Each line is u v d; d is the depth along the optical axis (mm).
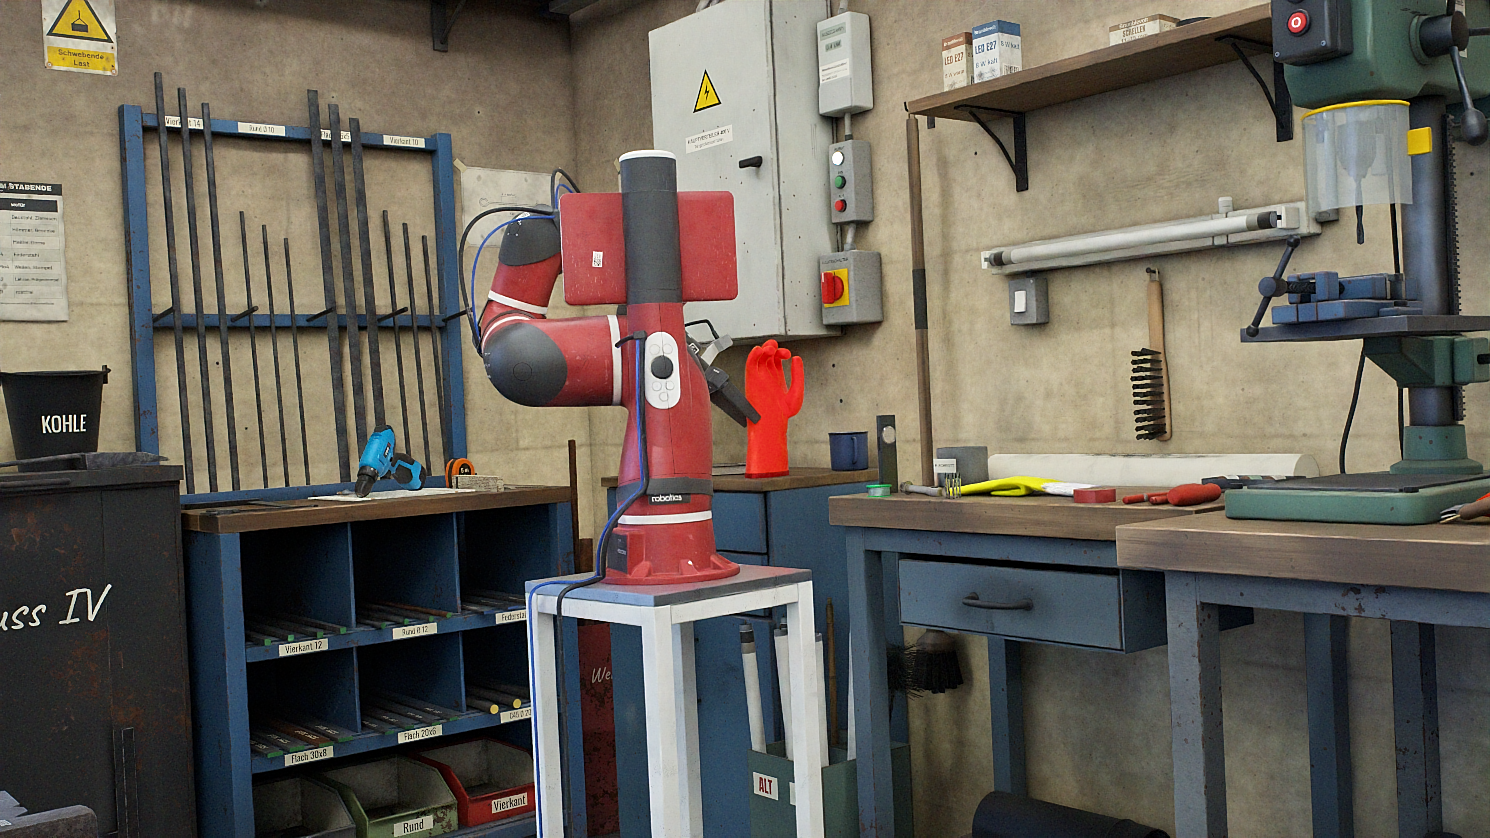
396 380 3555
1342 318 1617
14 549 2662
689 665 2219
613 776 3508
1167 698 2473
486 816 3151
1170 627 1711
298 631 2906
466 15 3699
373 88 3532
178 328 3131
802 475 2847
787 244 2974
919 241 2808
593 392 2049
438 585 3158
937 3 2825
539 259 2394
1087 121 2552
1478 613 1427
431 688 3209
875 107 2975
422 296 3604
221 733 2816
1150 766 2507
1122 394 2518
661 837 1837
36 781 2677
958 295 2815
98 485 2740
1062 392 2623
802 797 2022
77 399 2846
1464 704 2072
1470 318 1682
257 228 3343
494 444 3725
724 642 2860
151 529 2817
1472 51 1803
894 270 2952
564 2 3693
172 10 3230
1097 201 2542
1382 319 1607
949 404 2847
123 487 2779
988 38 2542
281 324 3334
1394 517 1570
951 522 2252
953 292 2825
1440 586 1415
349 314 3393
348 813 2978
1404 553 1442
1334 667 2160
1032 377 2677
